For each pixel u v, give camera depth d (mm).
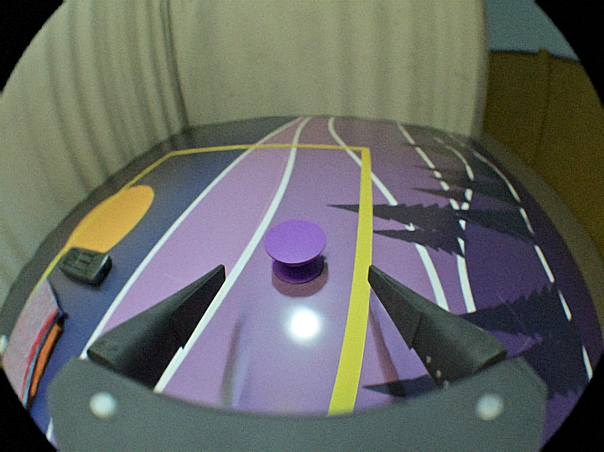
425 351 69
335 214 266
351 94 634
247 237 245
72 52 194
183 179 391
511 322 122
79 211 373
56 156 301
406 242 220
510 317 126
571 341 64
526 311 123
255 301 181
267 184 336
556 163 1766
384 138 490
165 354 65
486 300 149
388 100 608
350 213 265
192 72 662
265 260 217
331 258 213
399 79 543
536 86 1694
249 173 373
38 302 135
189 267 215
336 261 210
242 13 473
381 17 408
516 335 110
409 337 83
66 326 137
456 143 492
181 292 94
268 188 326
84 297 176
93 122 408
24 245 215
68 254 213
